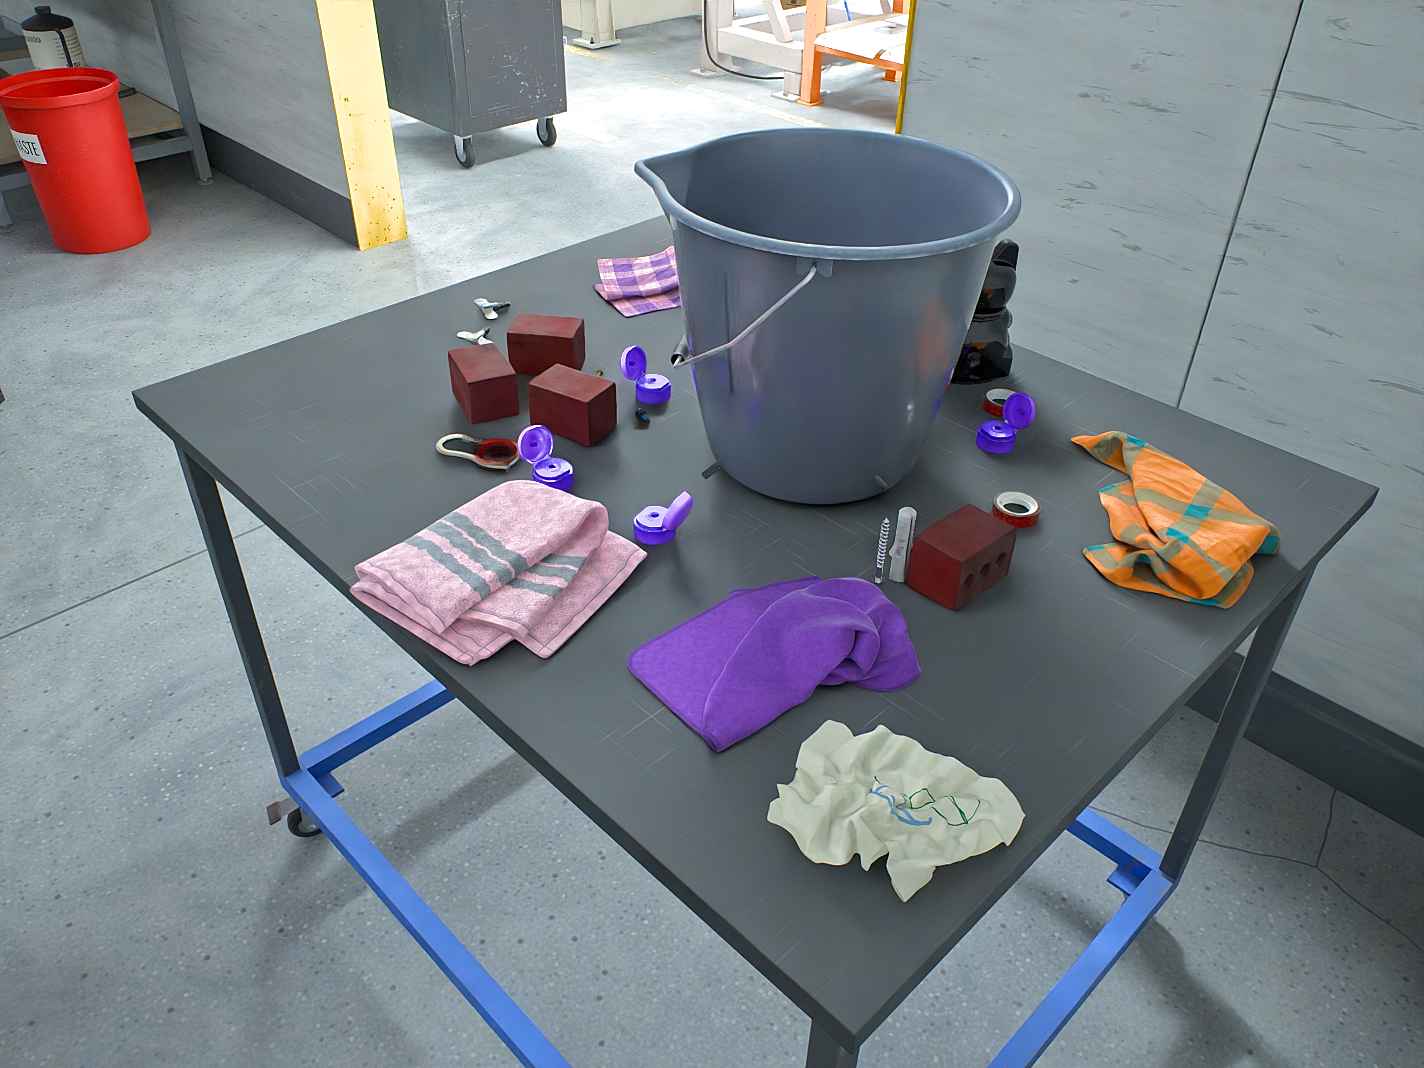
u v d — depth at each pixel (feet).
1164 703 2.752
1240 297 4.932
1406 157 4.259
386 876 4.612
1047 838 2.434
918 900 2.283
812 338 2.932
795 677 2.741
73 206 10.400
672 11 18.188
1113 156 5.085
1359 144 4.355
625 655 2.858
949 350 3.122
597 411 3.624
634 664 2.823
